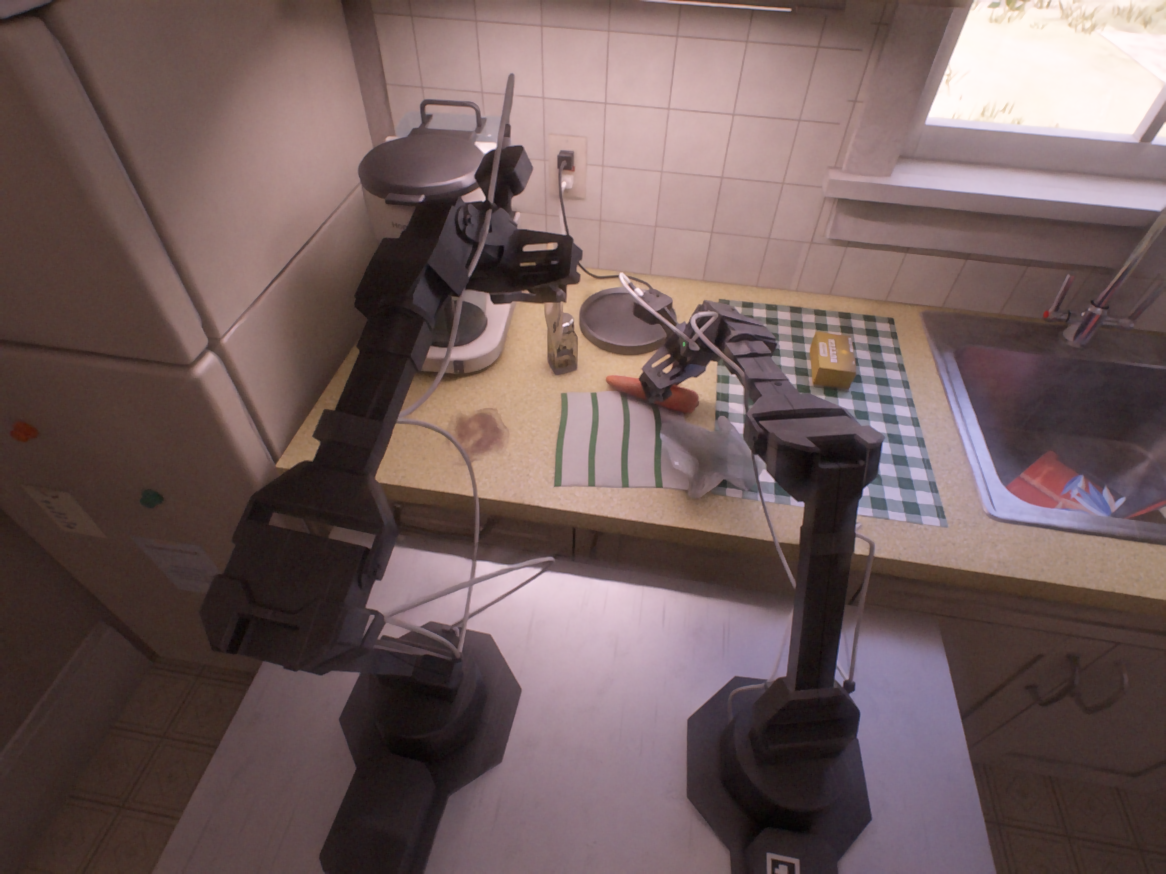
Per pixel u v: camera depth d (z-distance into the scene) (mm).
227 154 805
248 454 932
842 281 1251
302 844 686
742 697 796
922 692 815
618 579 916
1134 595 830
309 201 999
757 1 725
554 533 1019
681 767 748
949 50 1015
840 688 634
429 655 643
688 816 713
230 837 689
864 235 1167
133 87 657
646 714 788
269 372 956
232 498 1002
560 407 1041
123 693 1560
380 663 548
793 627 616
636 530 907
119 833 1394
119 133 650
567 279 627
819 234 1190
